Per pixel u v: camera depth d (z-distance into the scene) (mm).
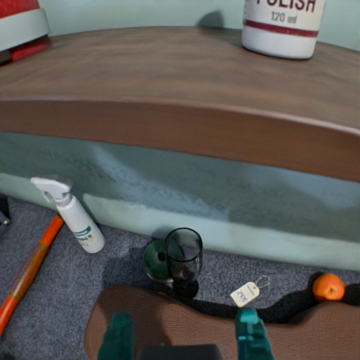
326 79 85
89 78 84
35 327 362
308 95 70
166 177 359
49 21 203
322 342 267
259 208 360
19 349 326
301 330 285
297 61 102
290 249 433
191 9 175
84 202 499
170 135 75
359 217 314
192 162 321
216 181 338
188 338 288
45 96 75
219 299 421
